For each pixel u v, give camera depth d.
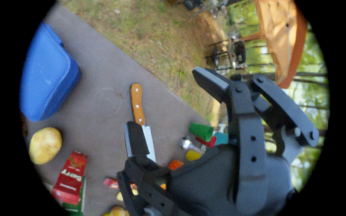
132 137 0.066
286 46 0.761
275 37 1.097
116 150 0.175
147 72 0.223
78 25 0.078
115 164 0.169
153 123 0.250
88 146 0.127
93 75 0.133
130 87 0.189
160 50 1.141
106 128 0.161
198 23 1.781
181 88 1.499
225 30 3.920
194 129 0.345
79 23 0.078
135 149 0.059
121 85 0.181
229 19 5.601
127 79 0.189
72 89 0.104
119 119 0.183
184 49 1.476
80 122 0.118
